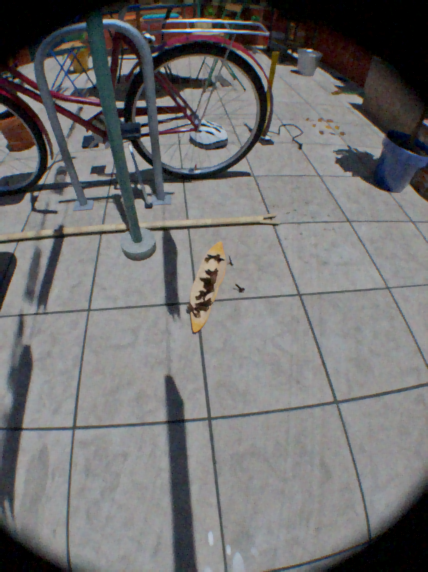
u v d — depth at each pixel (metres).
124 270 1.071
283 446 0.719
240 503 0.640
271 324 0.939
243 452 0.711
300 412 0.771
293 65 3.047
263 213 1.280
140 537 0.592
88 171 1.489
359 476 0.667
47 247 1.144
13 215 1.275
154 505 0.636
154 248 1.107
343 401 0.788
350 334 0.917
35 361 0.850
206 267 1.058
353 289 1.030
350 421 0.752
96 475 0.671
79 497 0.638
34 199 1.346
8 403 0.769
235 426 0.750
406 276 1.071
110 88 0.626
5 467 0.665
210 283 0.982
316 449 0.712
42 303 0.980
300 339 0.907
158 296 1.002
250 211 1.287
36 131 1.070
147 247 1.074
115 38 0.789
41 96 0.864
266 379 0.829
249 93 2.270
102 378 0.825
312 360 0.865
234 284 1.038
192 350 0.882
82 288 1.021
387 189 1.424
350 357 0.869
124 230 1.194
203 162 1.539
